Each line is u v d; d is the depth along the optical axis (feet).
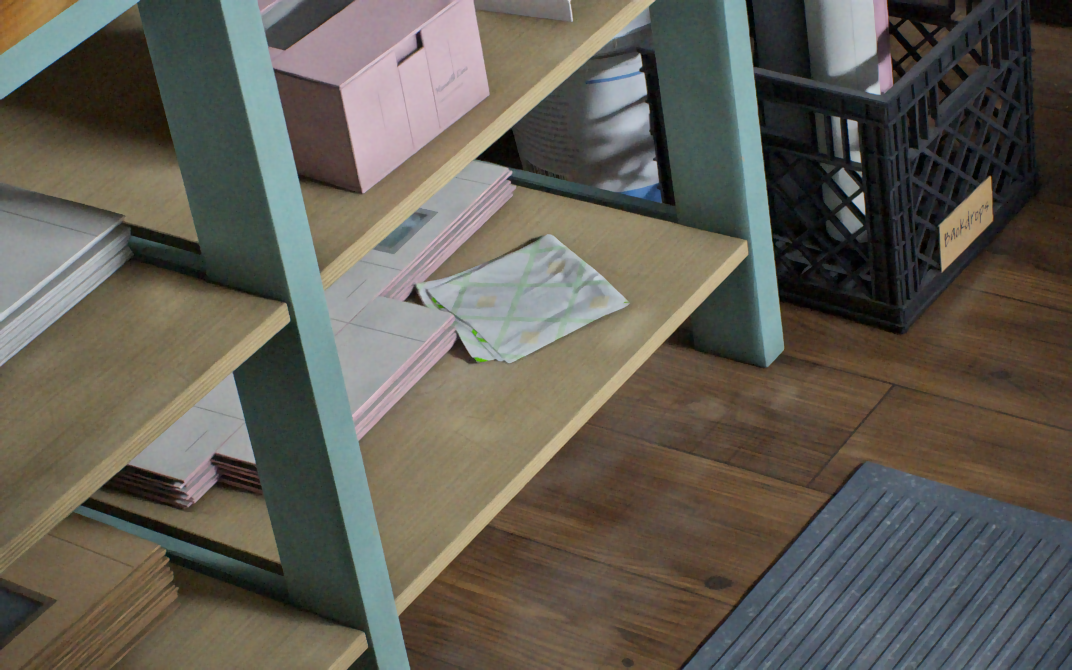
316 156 7.311
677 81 8.644
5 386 6.771
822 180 9.022
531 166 10.011
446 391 8.406
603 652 8.101
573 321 8.589
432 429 8.254
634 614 8.221
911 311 9.195
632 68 9.549
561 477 8.827
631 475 8.781
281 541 7.527
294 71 7.183
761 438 8.839
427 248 8.889
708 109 8.634
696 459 8.799
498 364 8.483
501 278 8.852
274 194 6.727
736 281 8.993
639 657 8.060
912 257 9.103
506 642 8.203
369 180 7.279
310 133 7.272
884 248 9.019
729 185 8.767
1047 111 10.217
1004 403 8.801
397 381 8.371
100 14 6.092
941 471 8.564
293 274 6.864
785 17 9.219
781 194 9.173
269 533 7.954
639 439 8.931
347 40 7.281
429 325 8.508
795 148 9.029
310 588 7.574
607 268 8.836
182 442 8.190
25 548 6.290
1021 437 8.644
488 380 8.421
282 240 6.795
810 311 9.384
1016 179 9.629
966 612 7.985
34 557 7.671
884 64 9.442
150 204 7.395
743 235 8.856
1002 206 9.537
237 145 6.662
